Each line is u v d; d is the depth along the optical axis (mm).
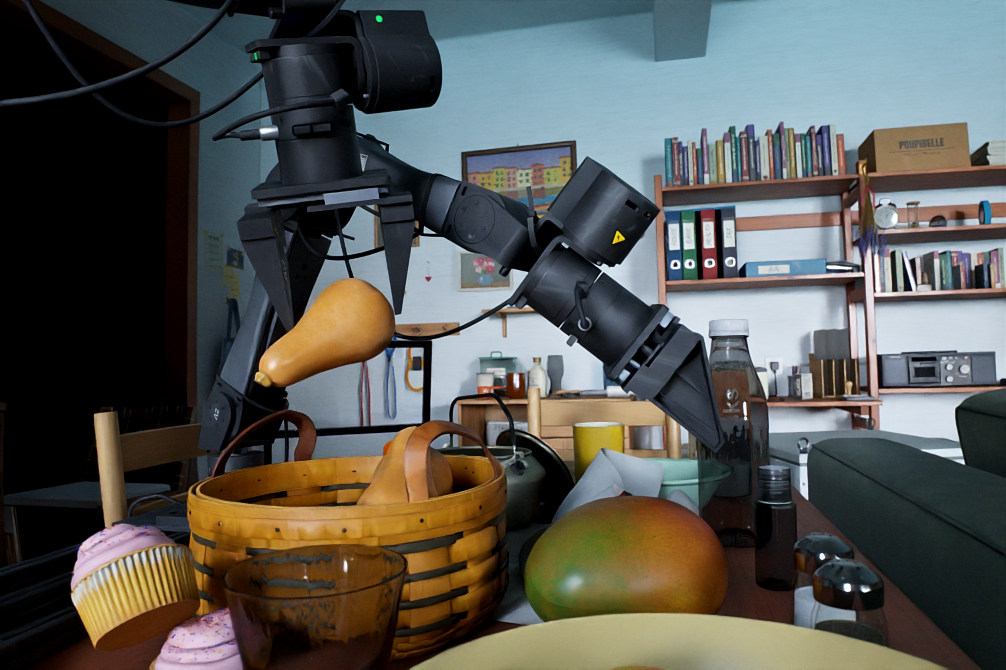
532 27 3559
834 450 1120
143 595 331
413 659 433
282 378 489
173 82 3190
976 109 3048
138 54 2974
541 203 3499
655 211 534
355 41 494
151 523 714
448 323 3577
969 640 557
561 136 3503
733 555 648
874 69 3161
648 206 525
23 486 4556
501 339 3525
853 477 948
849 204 3036
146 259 4424
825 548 375
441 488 528
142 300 4416
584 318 503
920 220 3073
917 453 970
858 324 3128
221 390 767
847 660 264
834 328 3152
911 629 453
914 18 3128
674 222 3040
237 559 420
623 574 398
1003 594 506
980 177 2855
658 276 3027
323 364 509
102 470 963
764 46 3286
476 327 3560
